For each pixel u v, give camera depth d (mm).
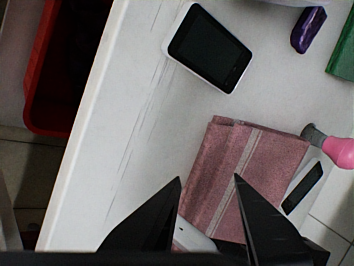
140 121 342
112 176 352
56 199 336
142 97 331
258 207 148
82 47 968
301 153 489
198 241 305
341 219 640
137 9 290
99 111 311
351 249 617
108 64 296
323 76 502
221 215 463
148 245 138
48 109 968
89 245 374
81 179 331
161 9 303
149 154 368
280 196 510
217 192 432
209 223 452
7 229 576
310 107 517
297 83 471
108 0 1015
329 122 573
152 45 313
